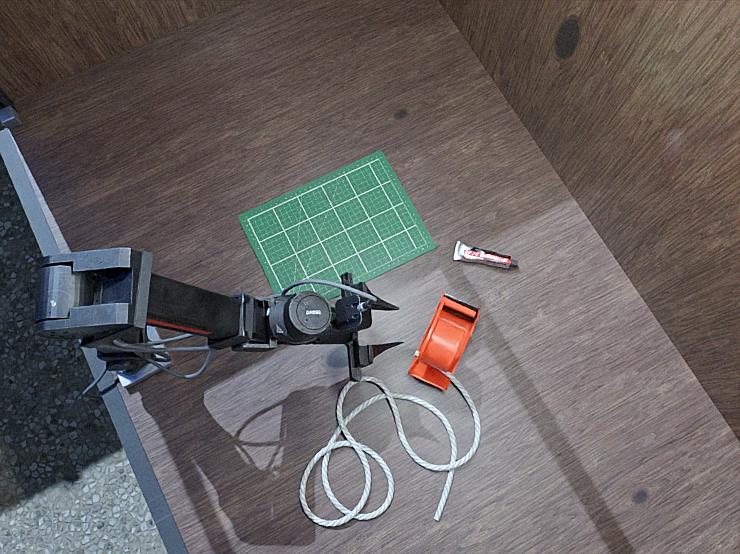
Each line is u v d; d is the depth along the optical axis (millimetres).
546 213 1126
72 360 1912
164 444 1007
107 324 636
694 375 1046
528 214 1125
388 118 1177
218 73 1201
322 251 1098
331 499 978
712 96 726
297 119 1174
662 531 977
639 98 844
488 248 1106
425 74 1205
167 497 984
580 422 1023
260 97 1187
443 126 1173
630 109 872
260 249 1098
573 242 1111
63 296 651
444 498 979
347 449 1007
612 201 1024
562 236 1114
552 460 1005
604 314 1074
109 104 1180
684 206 865
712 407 1031
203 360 1045
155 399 1026
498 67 1159
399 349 1054
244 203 1126
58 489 1807
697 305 946
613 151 956
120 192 1129
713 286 890
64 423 1859
